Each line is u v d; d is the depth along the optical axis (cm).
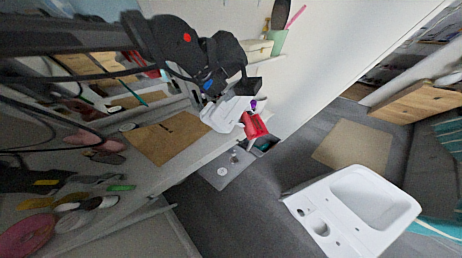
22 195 27.7
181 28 12.3
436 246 68.4
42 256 20.7
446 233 50.1
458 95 100.7
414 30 32.8
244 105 27.8
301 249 67.8
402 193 56.4
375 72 214.0
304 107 72.4
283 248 68.2
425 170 85.6
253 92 18.1
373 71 214.8
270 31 47.6
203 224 76.2
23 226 23.1
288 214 79.7
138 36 11.6
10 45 9.5
